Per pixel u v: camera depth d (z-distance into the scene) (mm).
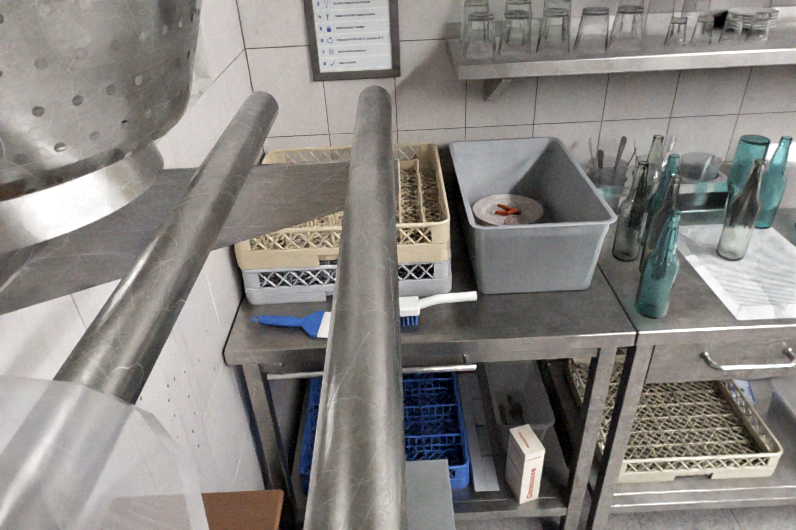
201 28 1201
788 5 1518
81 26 183
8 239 227
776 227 1559
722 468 1643
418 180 1489
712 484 1653
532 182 1712
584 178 1409
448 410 1907
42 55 179
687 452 1725
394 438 148
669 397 1916
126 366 177
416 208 1563
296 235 1389
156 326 197
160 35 217
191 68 261
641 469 1638
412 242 1276
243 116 364
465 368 1242
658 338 1226
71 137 204
